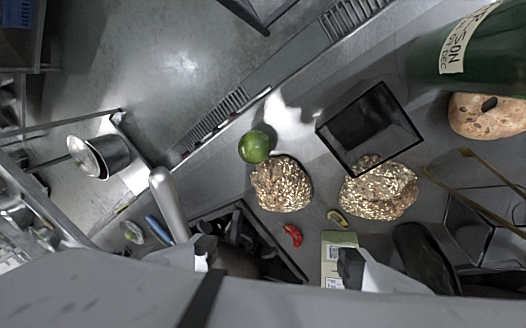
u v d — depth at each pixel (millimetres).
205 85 1135
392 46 186
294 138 276
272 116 271
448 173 224
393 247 306
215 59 1038
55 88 1677
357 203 251
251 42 934
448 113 191
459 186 226
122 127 1587
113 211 2539
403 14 171
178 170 395
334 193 296
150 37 1099
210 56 1038
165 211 147
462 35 108
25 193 862
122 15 1087
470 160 208
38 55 1251
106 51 1260
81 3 1140
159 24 1041
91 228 3322
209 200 406
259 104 269
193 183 398
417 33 174
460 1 152
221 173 356
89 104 1603
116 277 55
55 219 886
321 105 241
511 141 185
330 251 291
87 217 3094
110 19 1127
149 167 1559
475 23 101
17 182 826
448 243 268
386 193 228
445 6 157
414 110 206
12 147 2922
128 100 1411
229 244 393
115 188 2167
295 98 248
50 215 877
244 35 928
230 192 372
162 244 607
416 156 228
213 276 58
